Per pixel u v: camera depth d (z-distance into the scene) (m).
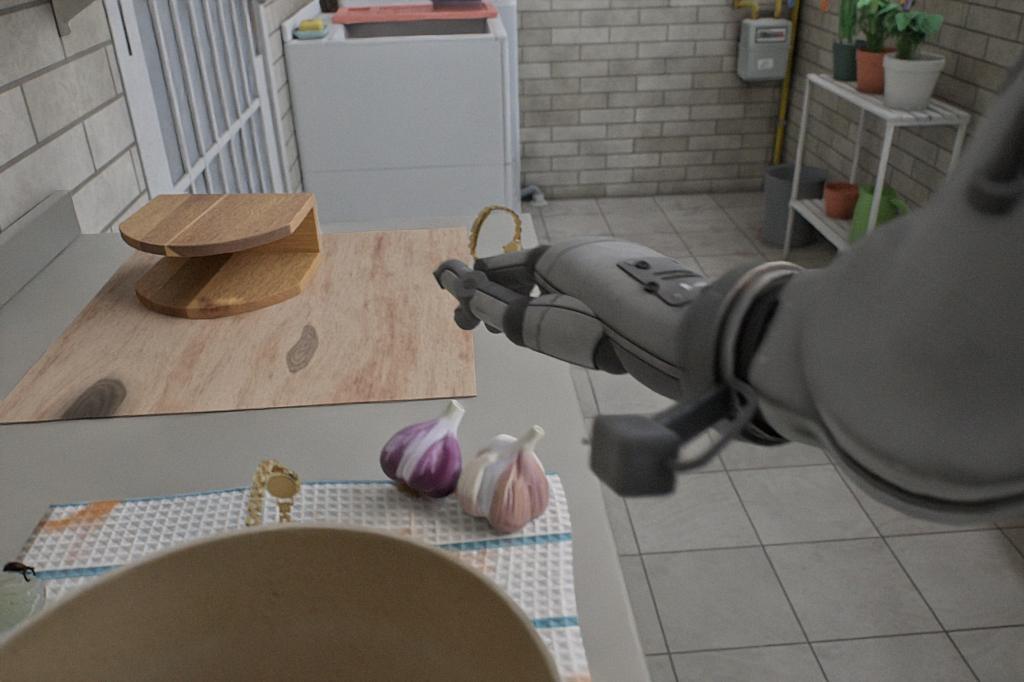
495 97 2.175
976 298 0.206
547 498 0.461
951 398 0.210
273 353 0.654
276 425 0.567
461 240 0.858
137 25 1.158
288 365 0.637
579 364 0.342
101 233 0.903
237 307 0.713
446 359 0.640
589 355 0.333
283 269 0.775
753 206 3.486
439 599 0.287
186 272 0.774
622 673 0.382
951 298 0.210
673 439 0.223
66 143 0.913
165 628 0.290
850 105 2.919
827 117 3.108
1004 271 0.203
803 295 0.272
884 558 1.652
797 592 1.578
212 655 0.300
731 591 1.584
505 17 2.668
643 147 3.531
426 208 2.303
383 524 0.472
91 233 0.963
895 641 1.470
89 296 0.760
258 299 0.719
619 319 0.321
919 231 0.222
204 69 1.457
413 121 2.189
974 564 1.631
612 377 2.288
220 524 0.475
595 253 0.351
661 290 0.321
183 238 0.693
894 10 2.142
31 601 0.419
